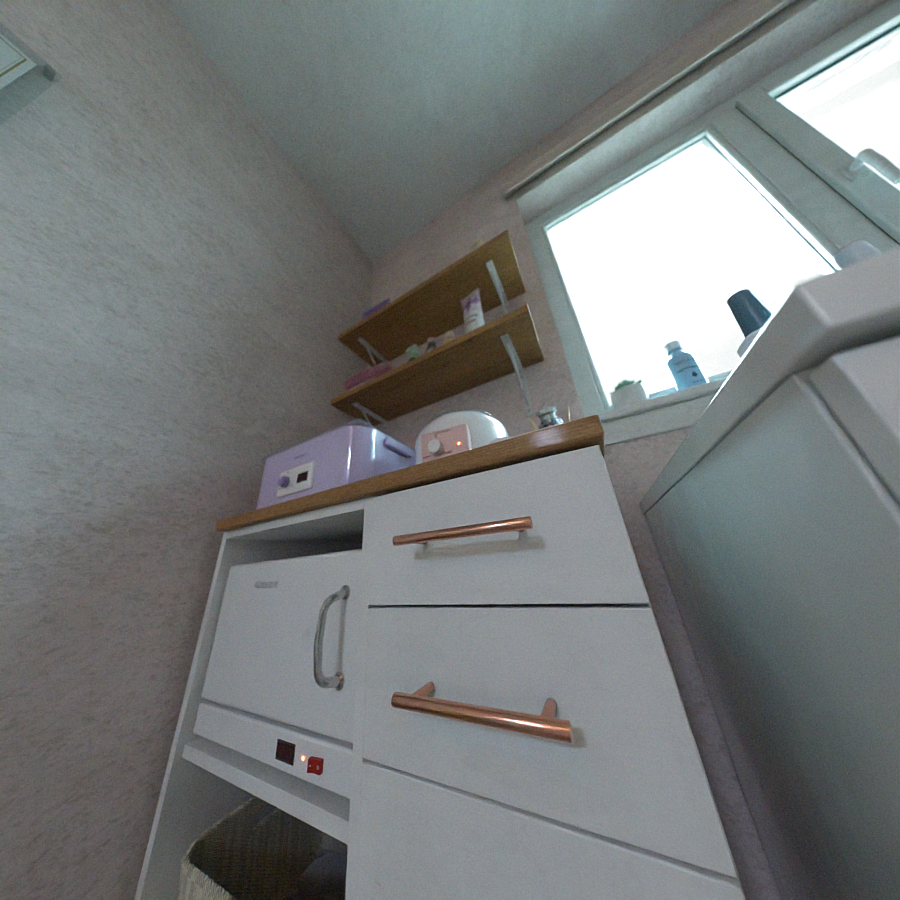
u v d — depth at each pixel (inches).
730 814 17.04
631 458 25.71
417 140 46.48
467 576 12.20
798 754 8.60
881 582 4.41
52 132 22.19
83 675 17.31
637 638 8.82
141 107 28.52
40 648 16.27
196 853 17.51
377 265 62.94
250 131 40.96
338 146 46.45
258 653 18.40
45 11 23.67
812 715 7.28
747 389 6.10
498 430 19.09
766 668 9.11
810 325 4.27
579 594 9.95
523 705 9.75
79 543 18.41
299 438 35.32
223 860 18.57
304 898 18.69
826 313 4.07
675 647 20.46
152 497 22.05
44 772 15.46
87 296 21.63
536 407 32.15
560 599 10.19
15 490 16.83
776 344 5.00
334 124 44.15
